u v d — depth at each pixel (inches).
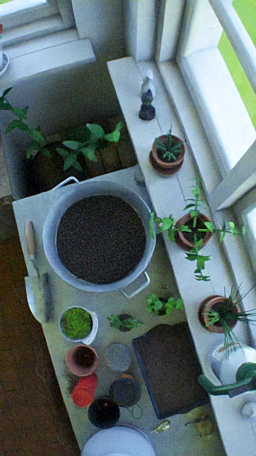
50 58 40.75
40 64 40.60
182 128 38.70
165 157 35.59
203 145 37.55
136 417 37.27
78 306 37.35
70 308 37.37
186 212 37.36
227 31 24.55
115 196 38.99
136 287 40.02
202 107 36.33
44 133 63.08
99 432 33.99
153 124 39.11
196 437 36.97
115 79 40.15
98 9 37.02
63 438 67.45
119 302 39.73
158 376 36.82
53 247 37.51
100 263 37.54
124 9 37.35
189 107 38.35
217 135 35.43
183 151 35.10
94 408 36.79
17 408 68.50
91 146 43.34
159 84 40.03
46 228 36.45
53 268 35.36
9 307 72.25
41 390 69.26
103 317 39.43
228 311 32.93
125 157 61.34
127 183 42.11
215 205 35.18
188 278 36.17
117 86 39.98
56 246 38.04
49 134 64.06
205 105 36.03
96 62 47.17
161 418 35.41
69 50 40.94
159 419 35.39
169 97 39.72
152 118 38.72
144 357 37.25
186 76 37.69
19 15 38.98
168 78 39.01
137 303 39.71
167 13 31.18
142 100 35.66
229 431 33.35
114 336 39.07
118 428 34.08
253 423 33.46
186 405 36.25
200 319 34.65
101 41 42.96
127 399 33.60
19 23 40.34
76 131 62.10
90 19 38.33
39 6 38.80
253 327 34.23
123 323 36.69
